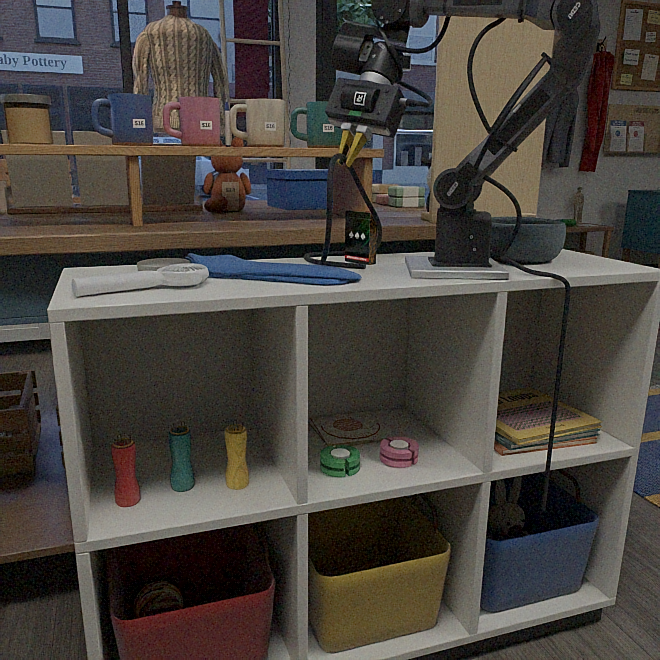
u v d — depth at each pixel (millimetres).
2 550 1226
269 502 958
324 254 957
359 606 1075
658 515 1656
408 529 1276
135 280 858
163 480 1021
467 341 1066
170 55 3106
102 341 1091
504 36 1237
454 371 1116
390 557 1340
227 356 1171
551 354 1347
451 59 1215
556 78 891
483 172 952
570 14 851
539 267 1085
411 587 1100
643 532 1580
